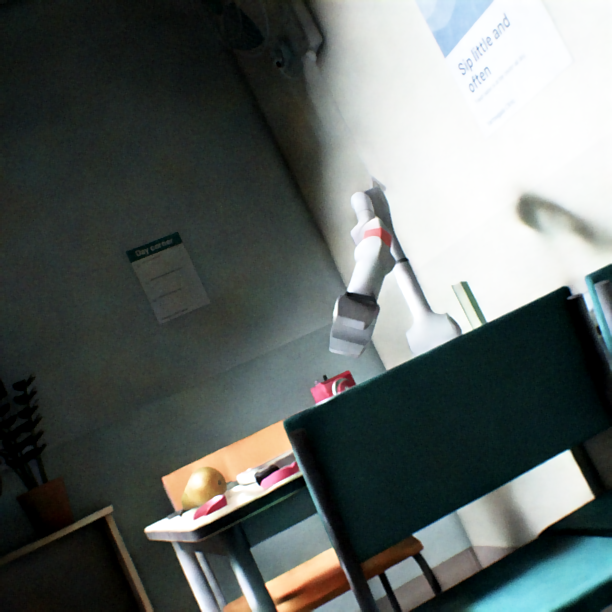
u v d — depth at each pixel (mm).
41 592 3027
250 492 1623
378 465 1174
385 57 2666
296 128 3413
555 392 1252
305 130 3349
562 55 2010
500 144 2336
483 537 3338
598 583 1236
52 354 3231
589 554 1401
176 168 3512
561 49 2005
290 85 3315
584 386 1266
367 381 1174
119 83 3534
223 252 3480
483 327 1222
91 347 3271
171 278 3403
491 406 1223
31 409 2931
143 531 3168
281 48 3200
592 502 1690
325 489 1128
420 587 3365
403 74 2615
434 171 2668
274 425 2639
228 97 3637
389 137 2824
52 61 3486
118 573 3102
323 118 3180
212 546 1651
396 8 2517
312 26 2948
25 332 3225
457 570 3415
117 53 3561
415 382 1190
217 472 1788
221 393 3351
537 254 2376
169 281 3399
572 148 2099
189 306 3396
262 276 3497
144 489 3202
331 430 1155
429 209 2777
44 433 3161
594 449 2488
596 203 2099
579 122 2046
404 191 2871
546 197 2253
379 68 2719
